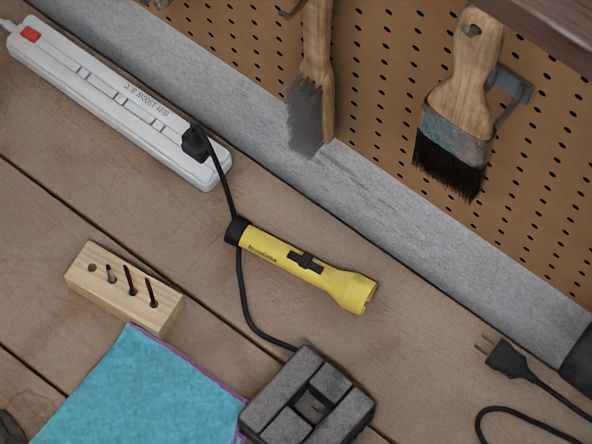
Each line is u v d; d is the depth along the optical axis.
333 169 1.502
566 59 0.583
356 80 1.242
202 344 1.530
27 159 1.605
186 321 1.539
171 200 1.587
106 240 1.571
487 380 1.514
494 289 1.476
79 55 1.619
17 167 1.607
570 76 1.014
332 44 1.217
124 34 1.581
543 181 1.166
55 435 1.484
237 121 1.569
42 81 1.639
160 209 1.583
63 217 1.581
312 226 1.575
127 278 1.478
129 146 1.610
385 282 1.552
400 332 1.533
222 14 1.312
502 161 1.185
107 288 1.518
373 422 1.499
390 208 1.486
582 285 1.271
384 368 1.519
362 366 1.520
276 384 1.456
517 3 0.575
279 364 1.522
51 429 1.487
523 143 1.137
